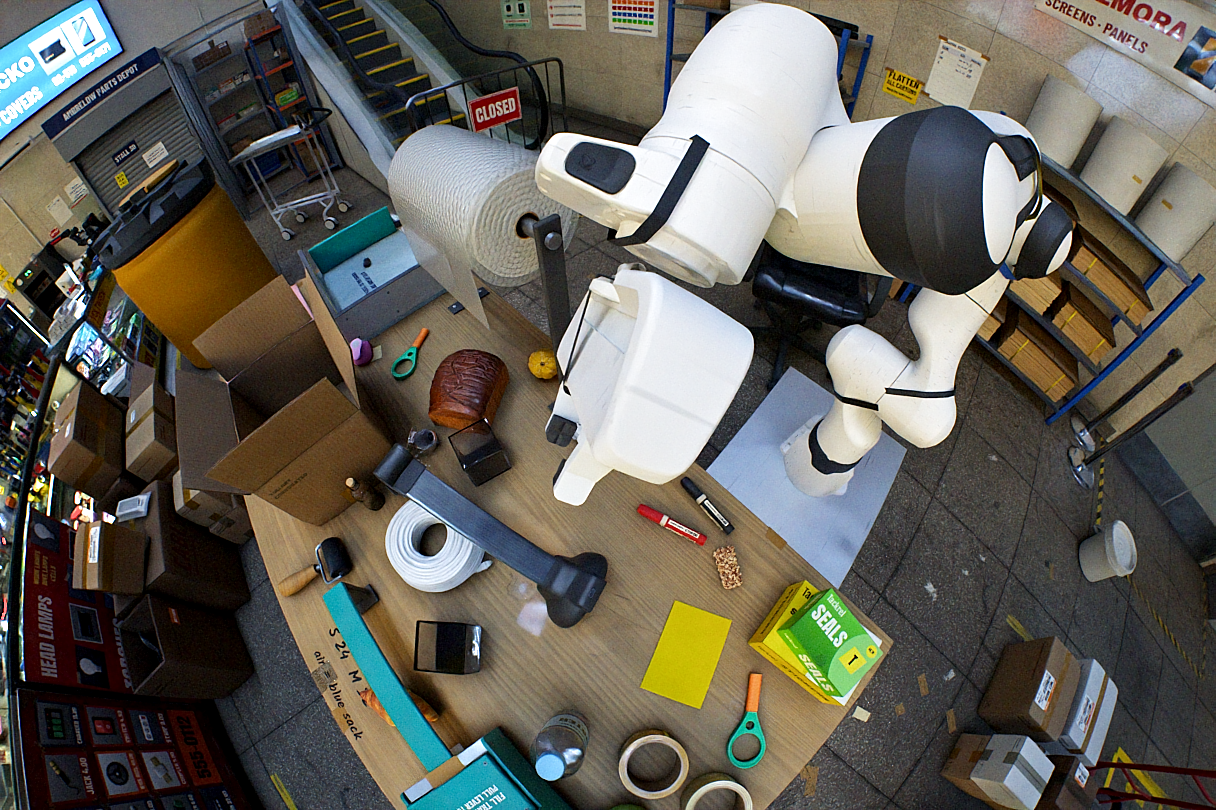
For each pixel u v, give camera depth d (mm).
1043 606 1125
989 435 1642
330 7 2941
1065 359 1466
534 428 785
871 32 1496
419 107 3153
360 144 2871
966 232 124
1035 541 1302
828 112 186
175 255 1489
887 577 1337
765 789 432
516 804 362
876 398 556
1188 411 876
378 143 2911
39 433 772
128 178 2398
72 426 805
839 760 992
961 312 424
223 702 1077
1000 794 593
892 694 1091
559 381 768
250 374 672
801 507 810
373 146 2894
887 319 2099
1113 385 1373
